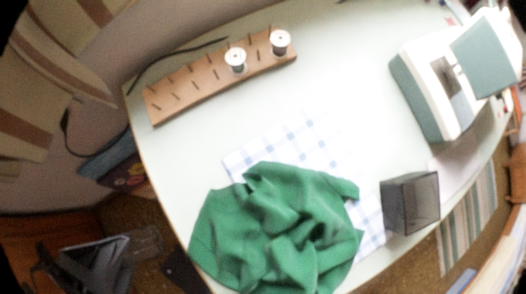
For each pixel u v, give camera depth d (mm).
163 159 357
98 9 112
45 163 385
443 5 383
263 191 334
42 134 109
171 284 1049
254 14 384
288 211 330
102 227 1079
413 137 359
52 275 87
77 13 93
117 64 335
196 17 349
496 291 451
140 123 364
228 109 364
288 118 362
